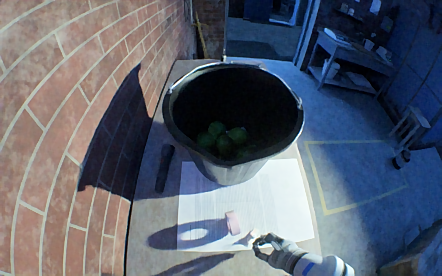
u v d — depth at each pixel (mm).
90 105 292
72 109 234
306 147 1557
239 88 519
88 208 265
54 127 188
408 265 354
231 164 271
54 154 187
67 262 152
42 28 109
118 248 345
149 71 631
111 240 323
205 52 2101
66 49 185
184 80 422
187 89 445
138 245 387
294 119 364
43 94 154
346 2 1420
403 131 1634
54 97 182
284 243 298
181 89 422
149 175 531
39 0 71
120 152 435
